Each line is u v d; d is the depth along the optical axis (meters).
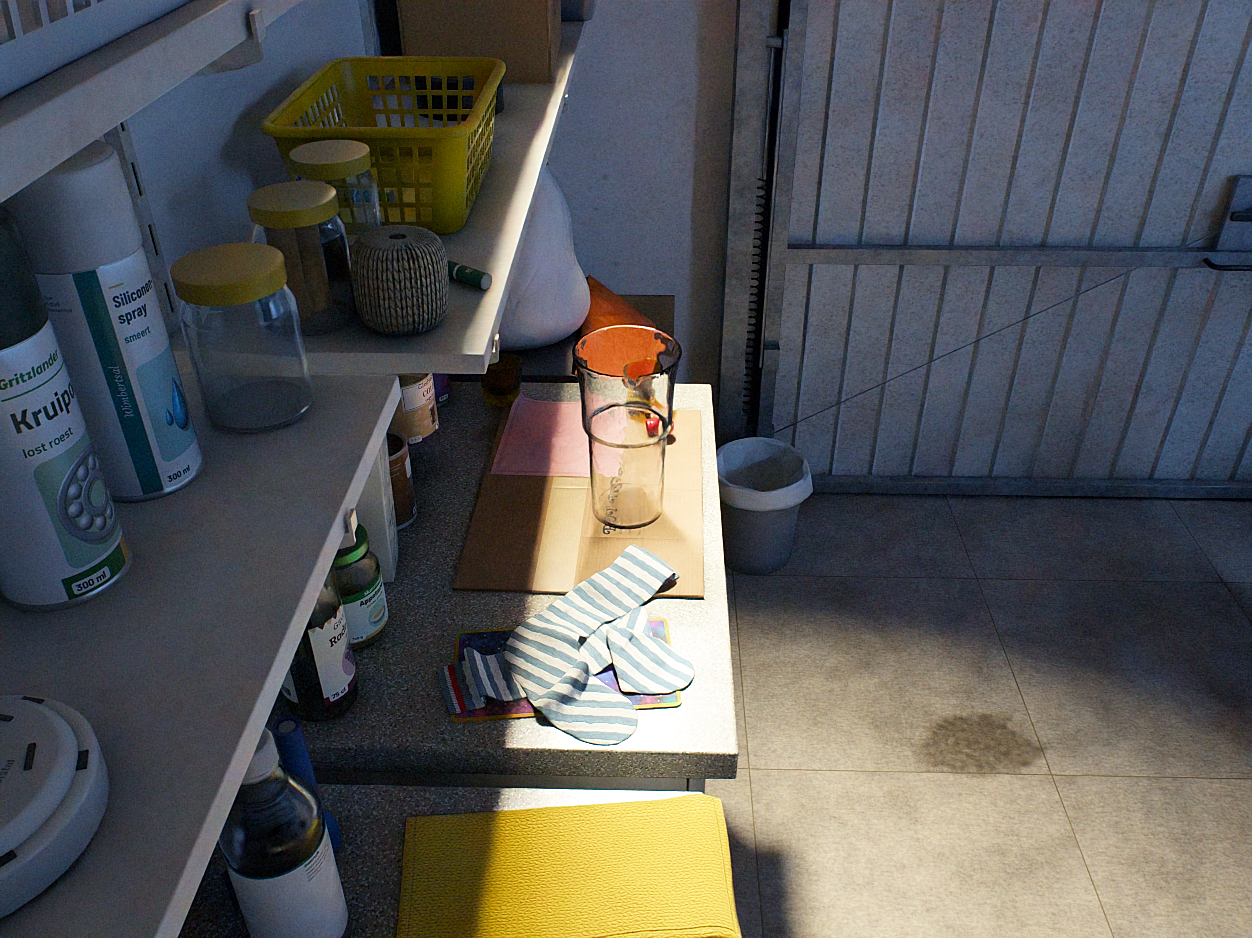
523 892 0.913
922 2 2.254
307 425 0.692
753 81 2.267
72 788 0.416
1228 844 2.000
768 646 2.449
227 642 0.522
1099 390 2.777
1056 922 1.866
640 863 0.937
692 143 2.455
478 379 1.695
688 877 0.924
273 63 1.092
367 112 1.190
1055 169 2.450
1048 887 1.924
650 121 2.429
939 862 1.968
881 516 2.867
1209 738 2.216
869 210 2.517
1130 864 1.964
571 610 1.199
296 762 0.881
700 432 1.516
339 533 0.613
